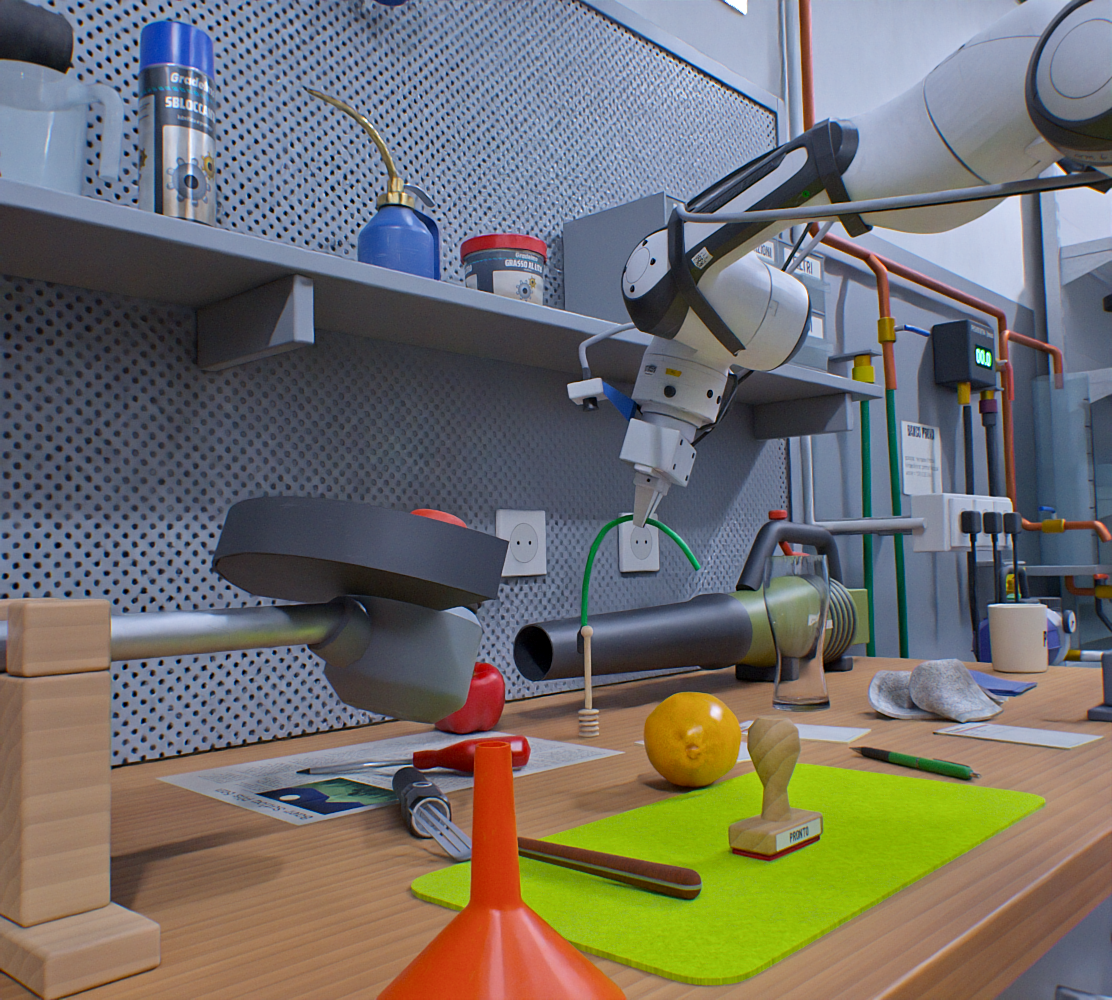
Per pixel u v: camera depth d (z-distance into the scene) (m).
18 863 0.462
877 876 0.558
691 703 0.781
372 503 1.148
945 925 0.491
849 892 0.533
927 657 2.264
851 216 0.791
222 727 1.000
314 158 1.118
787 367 1.471
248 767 0.914
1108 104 0.581
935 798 0.730
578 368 1.364
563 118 1.455
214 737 0.994
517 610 1.332
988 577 2.554
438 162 1.250
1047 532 2.559
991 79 0.702
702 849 0.617
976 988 0.483
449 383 1.243
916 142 0.748
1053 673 1.459
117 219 0.763
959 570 2.422
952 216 0.776
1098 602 2.753
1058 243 2.889
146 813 0.753
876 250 2.192
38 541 0.885
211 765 0.929
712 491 1.641
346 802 0.772
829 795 0.746
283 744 1.029
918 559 2.258
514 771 0.870
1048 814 0.691
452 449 1.240
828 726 1.047
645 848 0.622
